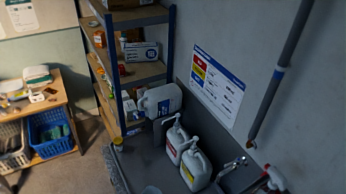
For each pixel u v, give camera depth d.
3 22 1.886
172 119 1.483
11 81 2.144
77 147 2.469
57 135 2.503
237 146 1.131
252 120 0.982
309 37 0.650
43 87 2.113
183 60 1.383
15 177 2.284
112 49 1.223
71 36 2.262
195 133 1.519
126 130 1.682
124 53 1.692
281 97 0.807
